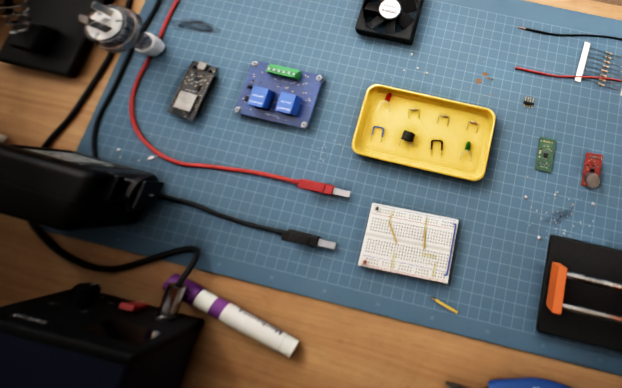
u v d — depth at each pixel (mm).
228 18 449
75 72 425
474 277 382
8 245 390
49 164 327
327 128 417
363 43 442
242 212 396
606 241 390
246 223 390
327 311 376
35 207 318
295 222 394
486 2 455
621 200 400
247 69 434
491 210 397
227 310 364
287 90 418
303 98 416
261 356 366
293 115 405
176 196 400
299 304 377
